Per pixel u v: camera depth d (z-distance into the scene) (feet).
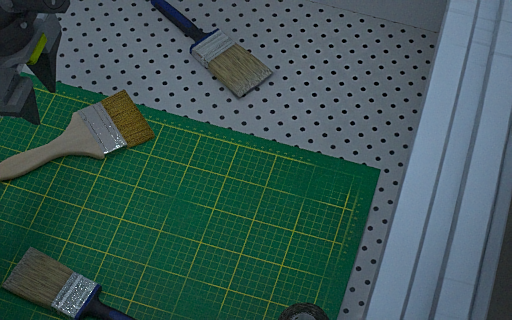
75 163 4.654
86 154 4.664
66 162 4.656
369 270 4.348
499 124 1.573
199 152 4.704
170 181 4.604
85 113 4.782
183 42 5.118
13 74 3.686
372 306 1.381
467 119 1.616
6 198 4.529
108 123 4.751
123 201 4.535
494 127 1.569
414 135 1.562
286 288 4.281
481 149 1.544
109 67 5.014
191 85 4.954
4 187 4.565
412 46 5.124
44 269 4.260
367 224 4.490
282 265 4.349
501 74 1.634
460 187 1.528
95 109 4.798
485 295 1.390
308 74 5.006
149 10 5.245
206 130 4.780
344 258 4.372
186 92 4.928
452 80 1.626
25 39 3.647
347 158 4.706
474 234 1.451
